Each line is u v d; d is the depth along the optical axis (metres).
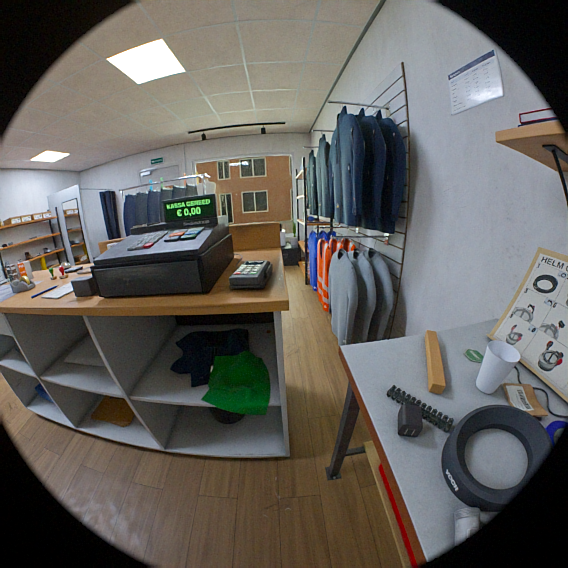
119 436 0.810
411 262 1.163
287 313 2.335
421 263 1.065
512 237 0.499
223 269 0.706
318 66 1.590
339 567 0.375
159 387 0.723
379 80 1.106
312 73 1.725
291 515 0.603
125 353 0.690
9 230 2.012
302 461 0.853
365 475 0.745
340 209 1.334
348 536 0.492
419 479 0.208
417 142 0.927
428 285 1.013
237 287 0.539
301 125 3.369
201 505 0.623
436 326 0.947
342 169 1.193
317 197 2.137
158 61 1.204
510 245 0.511
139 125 2.418
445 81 0.595
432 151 0.832
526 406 0.243
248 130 3.494
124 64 1.082
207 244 0.573
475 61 0.402
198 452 0.808
